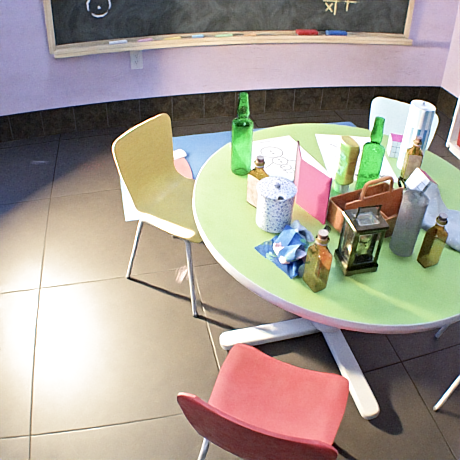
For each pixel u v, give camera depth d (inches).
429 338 58.97
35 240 72.46
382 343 58.38
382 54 111.17
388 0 101.58
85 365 54.21
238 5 94.88
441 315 34.96
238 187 48.55
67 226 75.65
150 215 58.25
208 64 102.41
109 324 59.61
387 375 54.36
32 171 89.42
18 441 45.29
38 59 91.24
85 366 54.10
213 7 93.87
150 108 104.94
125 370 54.06
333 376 40.30
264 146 55.88
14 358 54.08
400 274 38.72
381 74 114.66
